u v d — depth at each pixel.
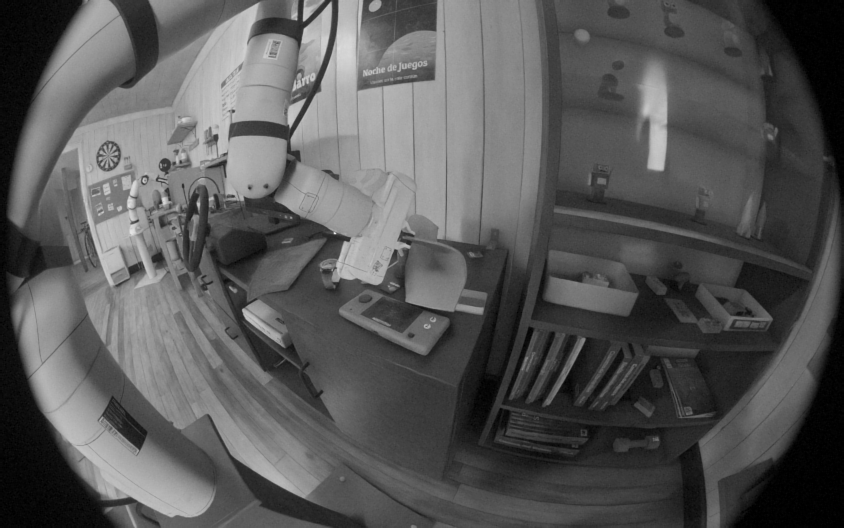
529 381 0.495
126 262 1.617
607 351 0.380
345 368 0.390
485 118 0.578
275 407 0.785
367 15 0.570
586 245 0.553
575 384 0.502
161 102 1.526
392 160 0.746
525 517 0.389
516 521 0.382
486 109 0.567
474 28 0.481
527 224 0.635
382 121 0.709
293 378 0.861
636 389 0.440
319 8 0.158
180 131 1.461
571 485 0.454
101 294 1.123
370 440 0.548
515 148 0.575
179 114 1.761
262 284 0.462
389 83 0.647
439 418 0.325
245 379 0.888
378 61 0.630
